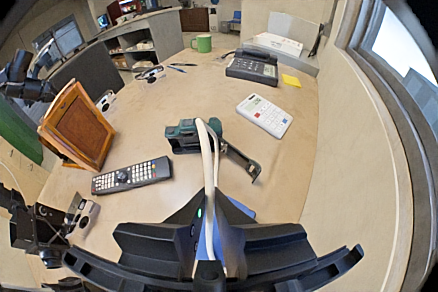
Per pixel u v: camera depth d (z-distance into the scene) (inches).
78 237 7.72
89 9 46.83
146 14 36.96
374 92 4.97
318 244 5.31
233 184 10.96
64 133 7.15
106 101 15.58
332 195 6.47
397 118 3.04
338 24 9.06
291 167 11.36
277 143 12.66
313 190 9.40
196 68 20.62
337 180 6.57
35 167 28.30
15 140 25.51
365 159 4.37
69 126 7.61
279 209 9.70
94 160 10.96
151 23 42.68
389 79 3.94
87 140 9.92
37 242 3.82
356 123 5.93
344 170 6.16
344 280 2.16
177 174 11.60
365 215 3.10
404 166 2.10
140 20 40.97
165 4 120.89
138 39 68.47
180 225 2.43
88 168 11.15
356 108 6.12
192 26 131.54
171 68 21.09
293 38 25.02
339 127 8.40
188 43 108.58
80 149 9.09
